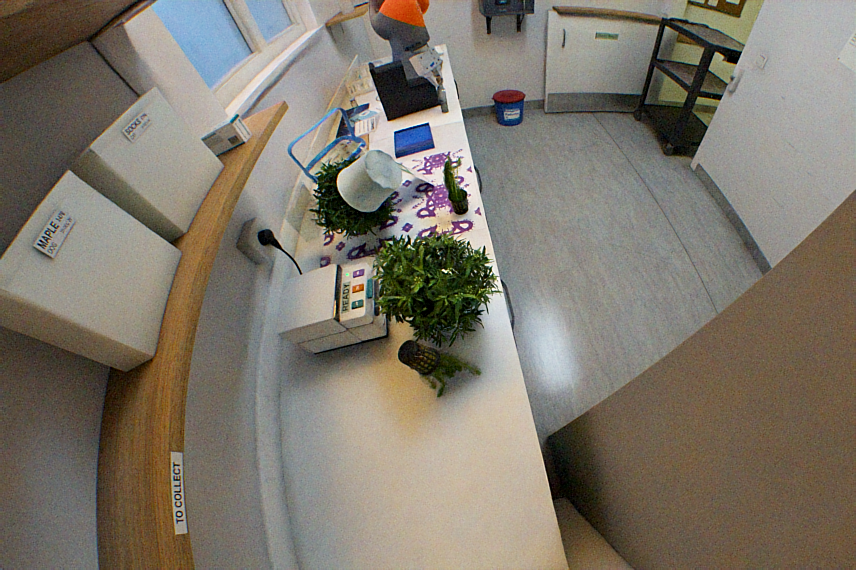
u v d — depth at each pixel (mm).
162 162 202
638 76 2014
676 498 230
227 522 336
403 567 456
